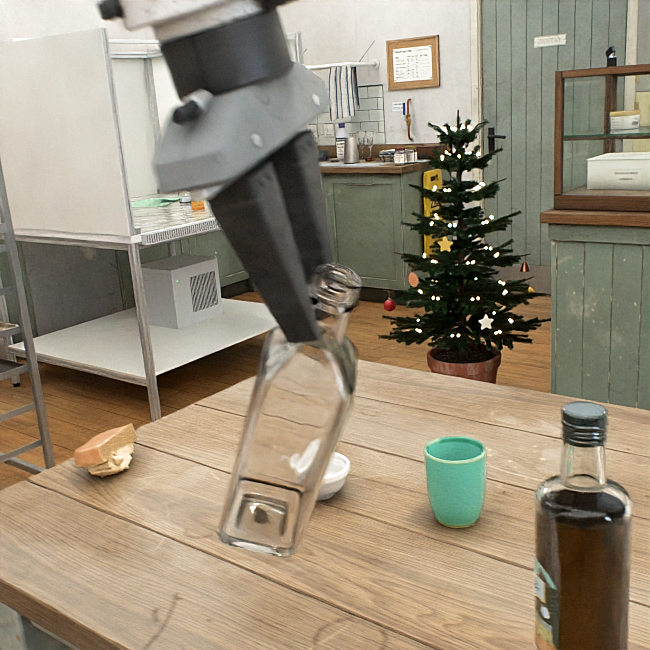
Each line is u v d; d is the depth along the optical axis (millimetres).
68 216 3515
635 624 842
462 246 3234
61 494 1226
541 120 4939
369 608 898
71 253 4661
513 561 966
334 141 5916
